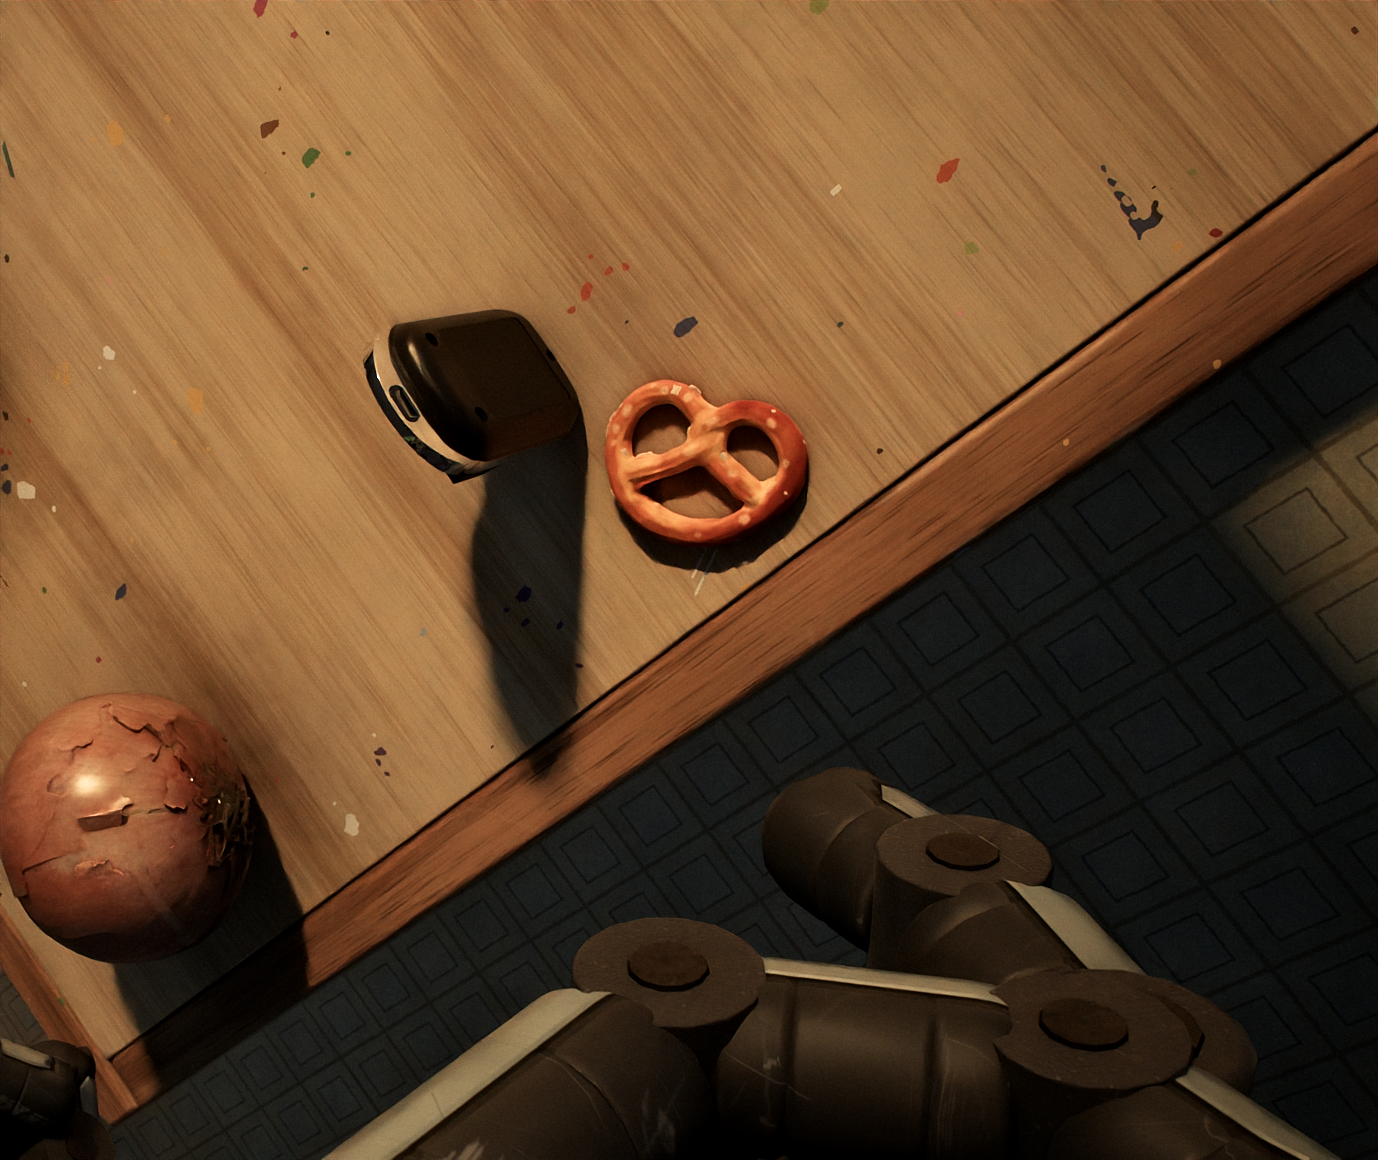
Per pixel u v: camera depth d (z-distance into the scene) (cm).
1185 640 105.8
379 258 37.2
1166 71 27.2
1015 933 15.6
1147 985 14.5
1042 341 29.6
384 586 39.9
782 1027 13.3
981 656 113.8
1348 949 105.7
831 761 122.7
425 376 31.1
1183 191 27.6
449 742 40.2
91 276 42.4
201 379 41.3
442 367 31.3
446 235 36.0
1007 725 114.2
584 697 37.5
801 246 31.6
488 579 38.1
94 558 45.5
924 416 31.2
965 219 29.7
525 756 39.1
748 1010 13.4
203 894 40.5
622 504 34.9
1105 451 29.6
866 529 32.5
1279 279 27.1
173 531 43.4
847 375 31.8
